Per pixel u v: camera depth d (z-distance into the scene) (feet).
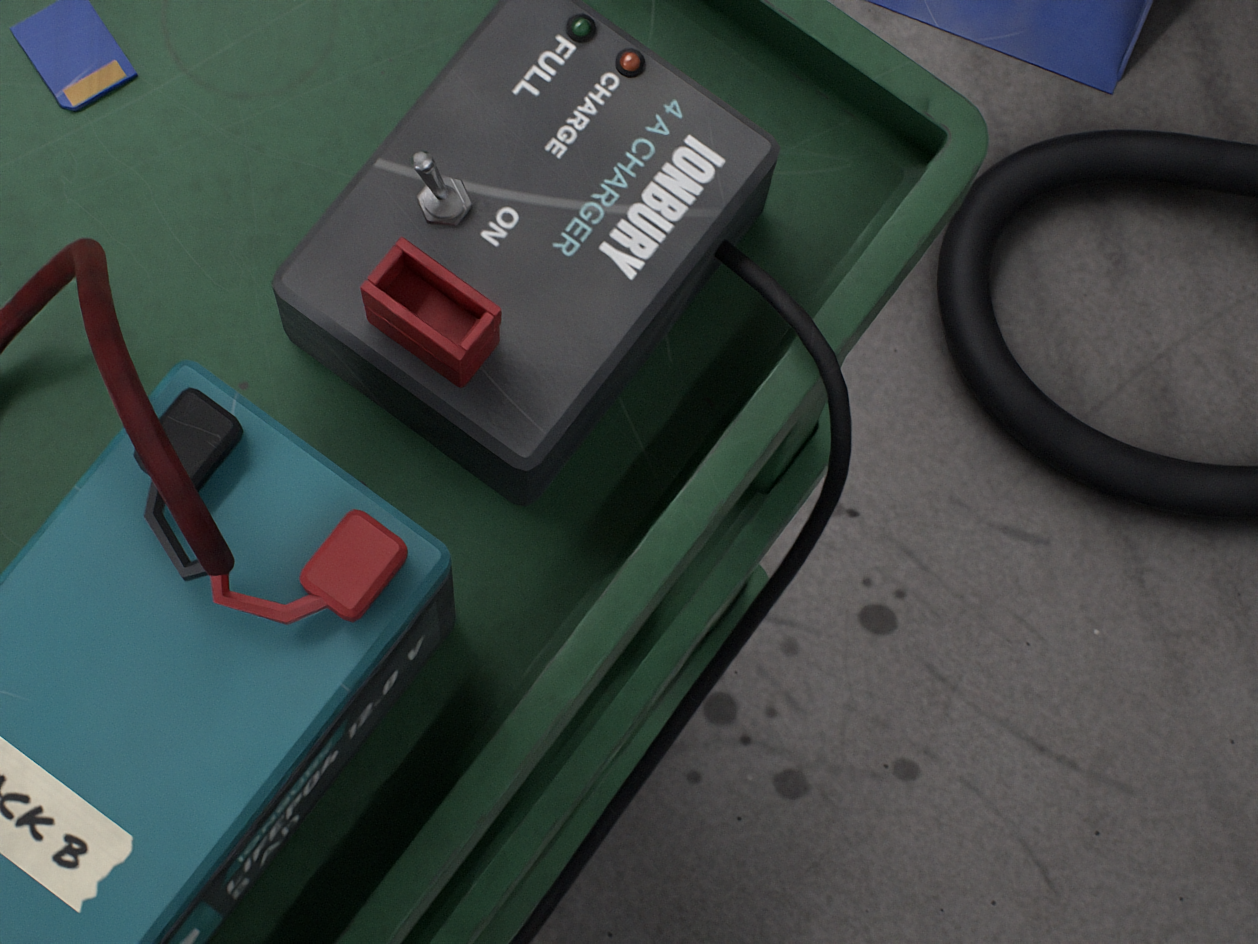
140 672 2.246
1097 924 5.263
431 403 2.463
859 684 5.347
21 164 2.659
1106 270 5.566
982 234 5.465
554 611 2.584
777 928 5.232
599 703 3.666
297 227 2.658
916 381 5.493
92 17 2.690
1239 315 5.558
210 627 2.257
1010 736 5.338
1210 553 5.441
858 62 2.620
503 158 2.511
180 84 2.686
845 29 2.627
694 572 3.714
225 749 2.235
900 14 5.672
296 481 2.289
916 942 5.238
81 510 2.274
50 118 2.671
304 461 2.293
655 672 3.580
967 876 5.272
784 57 2.705
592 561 2.597
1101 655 5.383
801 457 3.656
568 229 2.498
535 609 2.584
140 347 2.623
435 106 2.519
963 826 5.293
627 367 2.552
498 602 2.583
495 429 2.452
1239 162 5.472
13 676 2.240
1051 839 5.296
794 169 2.696
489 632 2.576
